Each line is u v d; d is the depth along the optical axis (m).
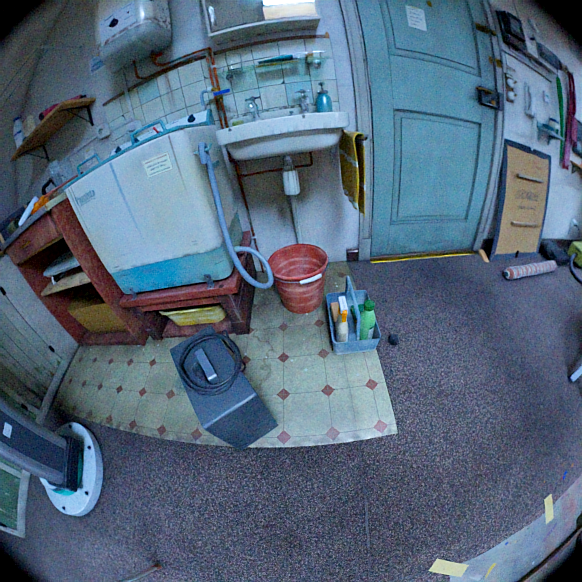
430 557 0.274
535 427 0.437
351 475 0.556
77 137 0.724
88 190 0.560
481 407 0.595
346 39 0.557
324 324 1.026
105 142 0.794
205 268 0.819
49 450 0.402
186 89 0.697
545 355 0.619
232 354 0.974
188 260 0.791
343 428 0.676
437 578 0.198
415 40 0.501
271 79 0.703
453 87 0.630
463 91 0.629
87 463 0.545
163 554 0.349
